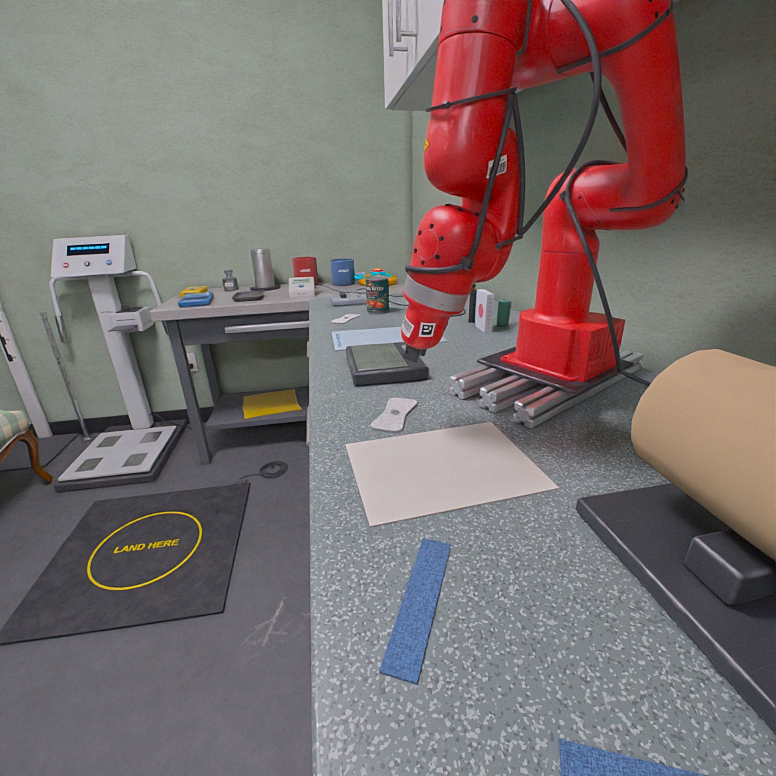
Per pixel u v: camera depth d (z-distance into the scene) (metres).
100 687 1.069
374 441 0.507
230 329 1.810
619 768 0.198
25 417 1.798
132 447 2.117
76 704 1.028
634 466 0.443
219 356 2.378
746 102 0.500
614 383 0.657
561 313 0.590
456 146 0.391
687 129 0.586
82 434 2.402
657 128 0.396
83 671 1.109
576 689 0.236
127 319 2.023
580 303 0.582
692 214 0.595
